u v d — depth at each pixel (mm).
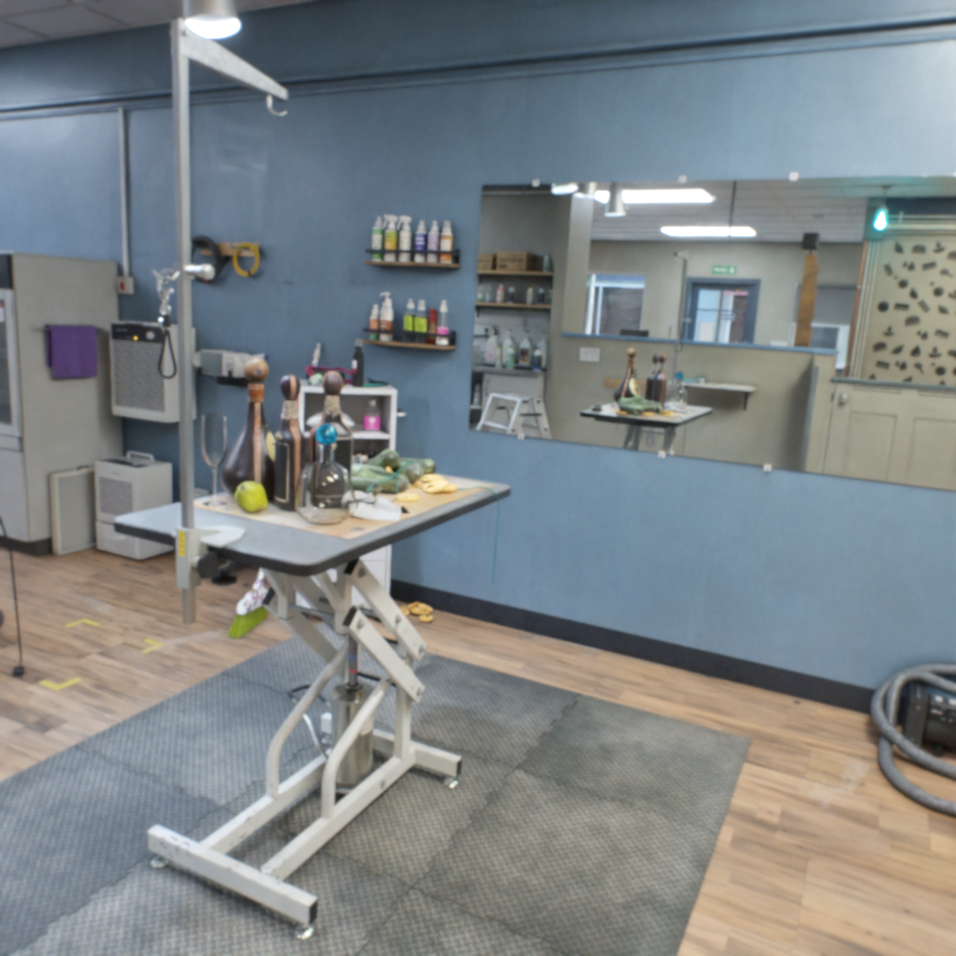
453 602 3729
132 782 2281
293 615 2064
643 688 3082
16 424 4014
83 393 4304
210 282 4105
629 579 3324
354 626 1936
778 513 3016
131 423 4528
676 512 3192
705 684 3148
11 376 3974
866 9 2646
